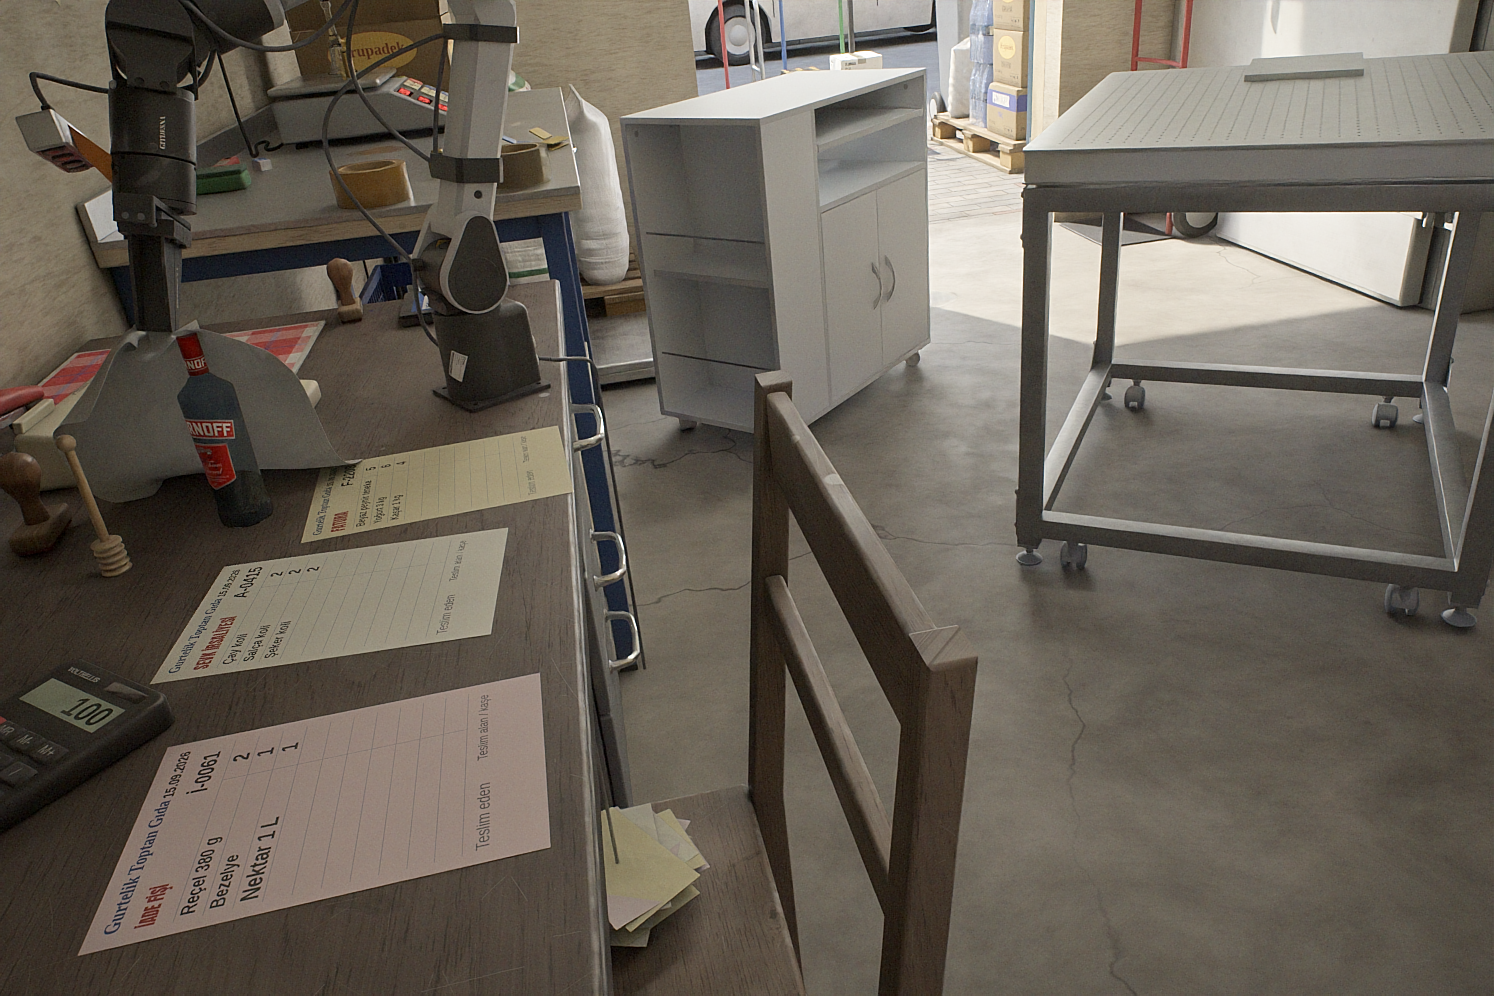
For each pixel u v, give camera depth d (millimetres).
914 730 504
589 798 559
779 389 806
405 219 1522
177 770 609
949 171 5612
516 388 1097
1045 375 1957
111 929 510
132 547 865
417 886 514
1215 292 3502
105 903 525
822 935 1392
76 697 649
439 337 1062
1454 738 1610
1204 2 4016
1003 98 5453
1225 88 2129
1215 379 2651
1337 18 3258
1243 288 3511
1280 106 1897
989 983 1309
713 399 2890
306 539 848
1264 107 1904
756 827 946
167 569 826
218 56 1962
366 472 954
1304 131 1688
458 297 1015
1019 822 1534
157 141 839
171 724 645
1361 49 3182
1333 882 1398
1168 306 3425
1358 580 1991
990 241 4319
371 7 2386
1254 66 2260
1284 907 1370
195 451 933
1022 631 1942
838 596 659
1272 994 1266
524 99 2592
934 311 3602
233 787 591
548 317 1326
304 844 546
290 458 933
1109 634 1910
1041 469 2031
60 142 806
